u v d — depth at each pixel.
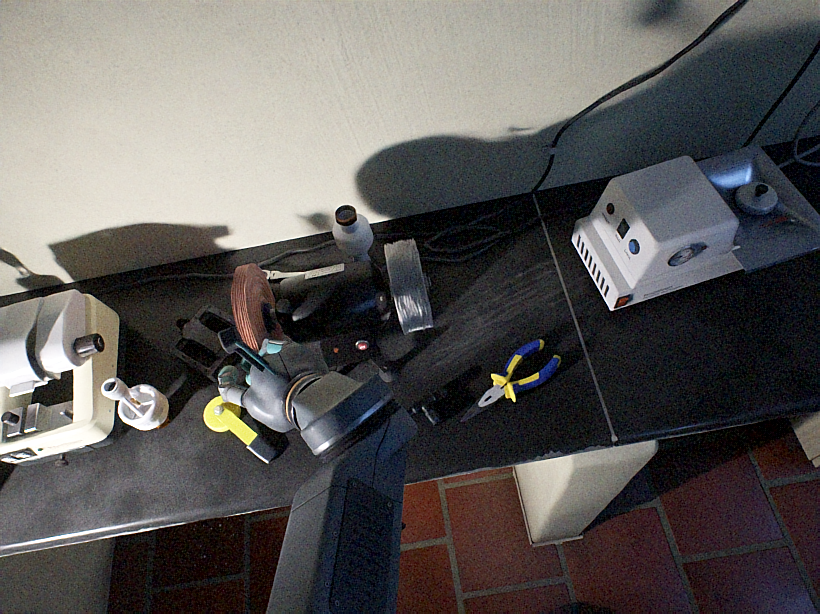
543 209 0.917
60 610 1.313
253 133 0.754
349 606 0.347
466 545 1.432
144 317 0.914
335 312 0.696
